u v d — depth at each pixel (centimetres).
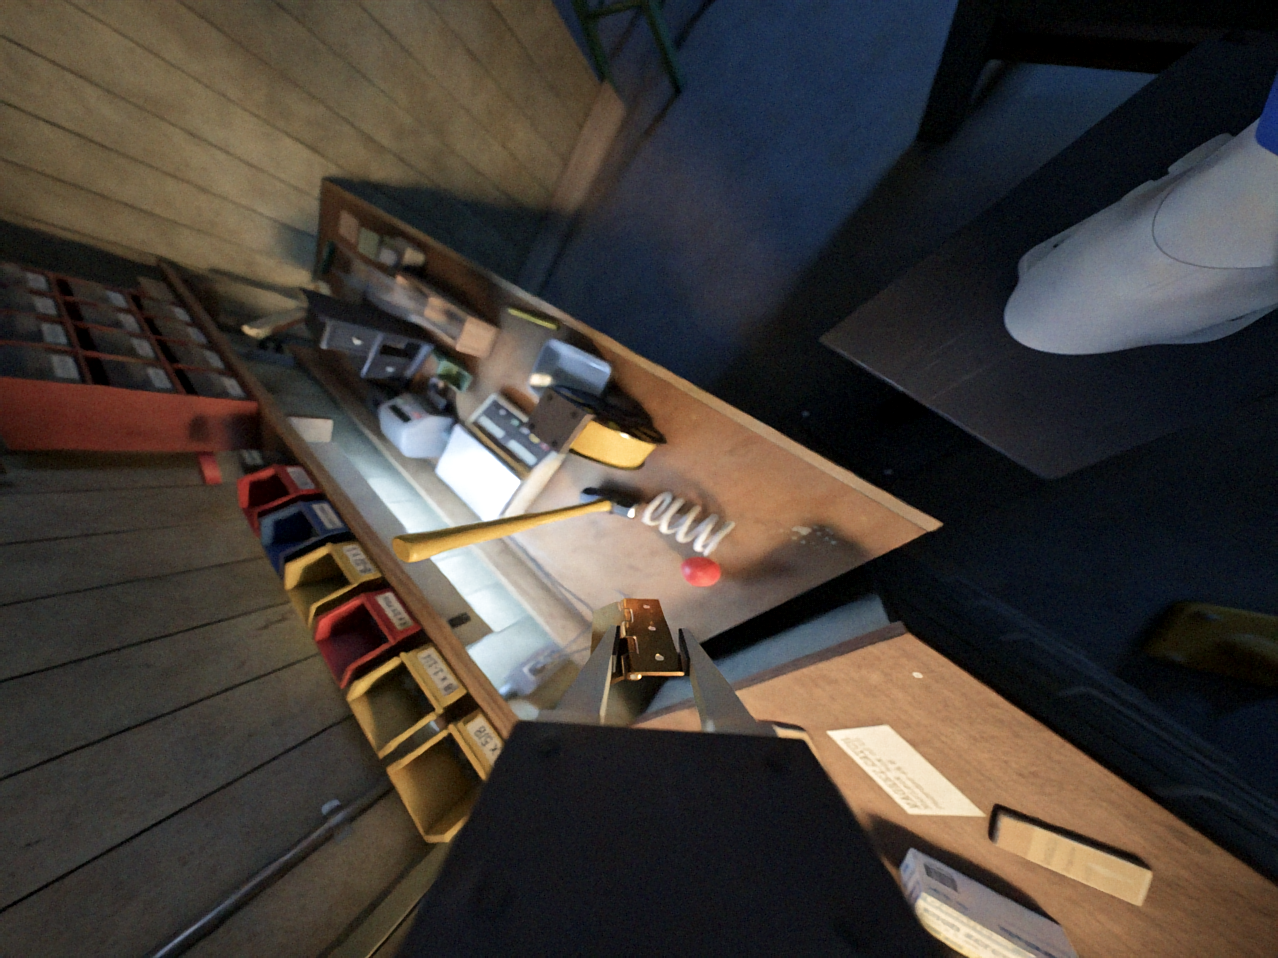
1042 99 77.5
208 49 74.0
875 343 38.4
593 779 7.3
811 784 7.3
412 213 117.2
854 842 6.1
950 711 32.0
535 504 74.0
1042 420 32.7
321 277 109.6
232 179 89.6
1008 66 79.1
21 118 68.7
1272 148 14.7
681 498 53.9
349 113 92.1
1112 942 29.1
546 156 126.6
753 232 114.2
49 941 25.5
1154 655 83.5
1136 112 26.7
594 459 41.5
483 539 34.7
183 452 66.5
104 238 85.5
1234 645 75.2
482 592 72.2
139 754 34.4
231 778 35.9
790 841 6.1
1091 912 29.4
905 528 38.7
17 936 25.2
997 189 83.8
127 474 57.7
